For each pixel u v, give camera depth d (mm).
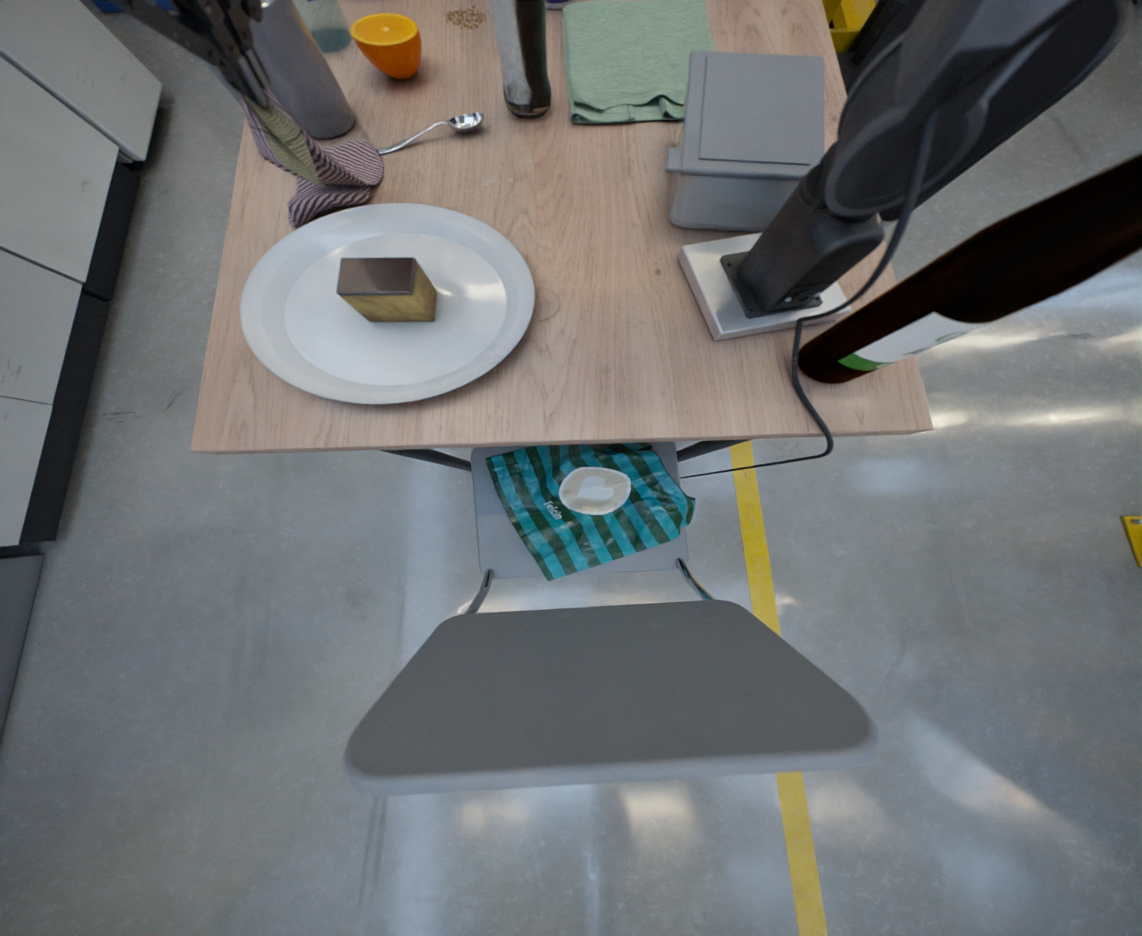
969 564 970
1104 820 852
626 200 335
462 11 385
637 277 319
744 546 983
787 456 1033
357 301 273
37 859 851
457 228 314
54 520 999
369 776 194
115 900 834
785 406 294
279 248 306
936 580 962
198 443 291
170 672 930
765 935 812
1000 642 931
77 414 1057
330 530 1000
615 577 969
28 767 889
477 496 568
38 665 936
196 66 1346
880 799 863
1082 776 870
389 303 276
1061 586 957
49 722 909
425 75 368
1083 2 97
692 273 303
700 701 239
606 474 523
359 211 313
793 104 273
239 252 327
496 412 295
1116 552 974
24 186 934
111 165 1119
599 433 290
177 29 180
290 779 880
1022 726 892
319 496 1019
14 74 927
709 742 204
